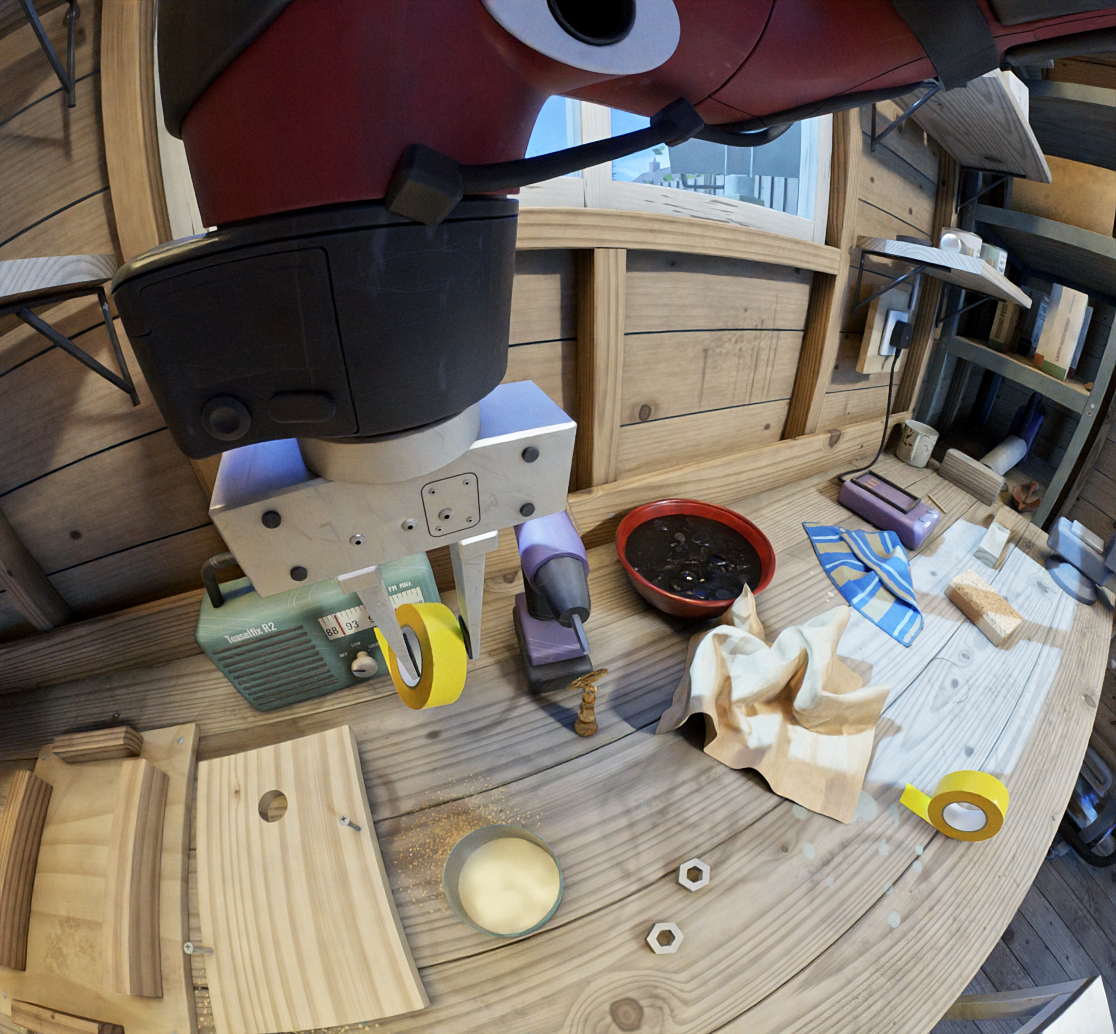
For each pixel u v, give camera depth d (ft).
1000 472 2.149
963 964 0.320
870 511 1.746
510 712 1.136
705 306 1.557
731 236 1.263
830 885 0.623
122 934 0.347
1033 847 0.457
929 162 1.471
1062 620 1.044
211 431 0.256
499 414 0.479
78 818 0.596
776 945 0.541
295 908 0.560
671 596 1.217
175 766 0.843
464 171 0.191
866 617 1.299
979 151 1.077
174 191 0.660
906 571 1.376
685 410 1.819
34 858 0.414
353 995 0.427
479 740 1.061
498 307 0.312
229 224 0.195
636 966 0.560
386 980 0.466
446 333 0.279
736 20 0.177
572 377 1.523
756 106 0.279
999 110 0.640
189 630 1.195
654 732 1.058
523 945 0.614
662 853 0.777
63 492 0.909
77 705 0.950
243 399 0.259
